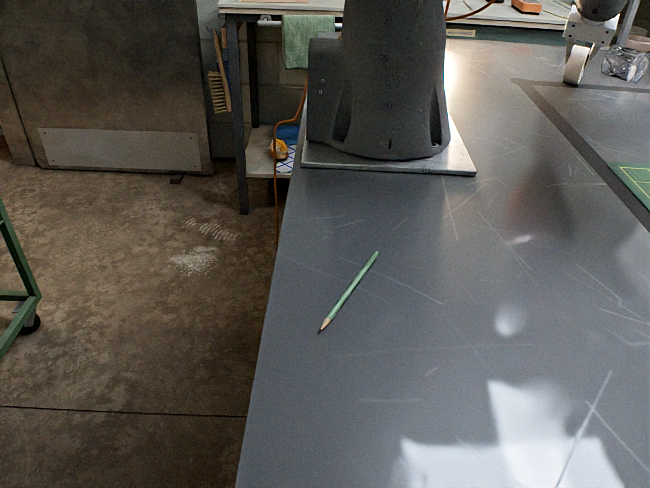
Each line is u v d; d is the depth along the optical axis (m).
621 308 0.528
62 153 2.321
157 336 1.532
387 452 0.382
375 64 0.722
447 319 0.505
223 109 1.939
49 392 1.342
